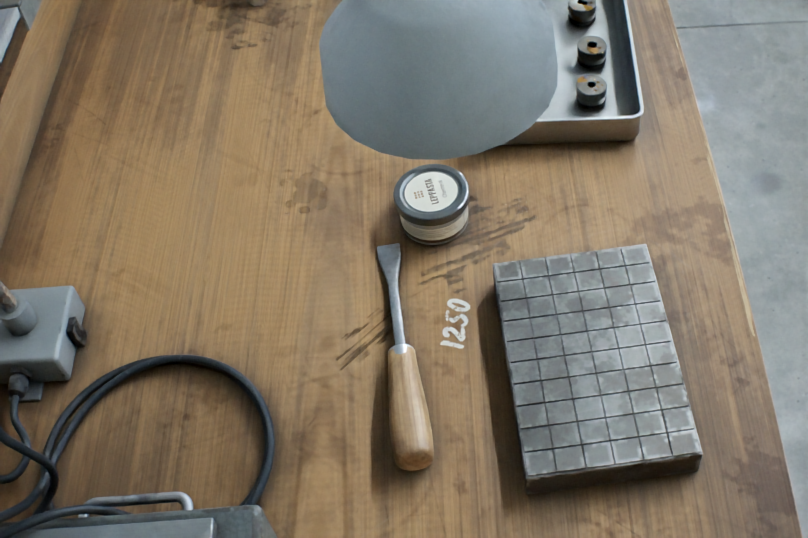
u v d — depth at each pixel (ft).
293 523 2.510
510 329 2.691
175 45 3.731
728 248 2.893
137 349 2.889
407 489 2.538
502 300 2.751
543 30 2.014
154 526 2.222
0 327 2.842
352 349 2.815
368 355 2.798
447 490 2.525
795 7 8.023
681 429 2.456
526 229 3.013
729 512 2.403
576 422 2.505
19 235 3.219
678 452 2.419
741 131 7.222
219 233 3.129
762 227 6.667
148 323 2.943
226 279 3.014
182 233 3.145
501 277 2.798
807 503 5.446
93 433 2.729
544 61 1.995
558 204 3.059
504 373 2.718
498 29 1.931
